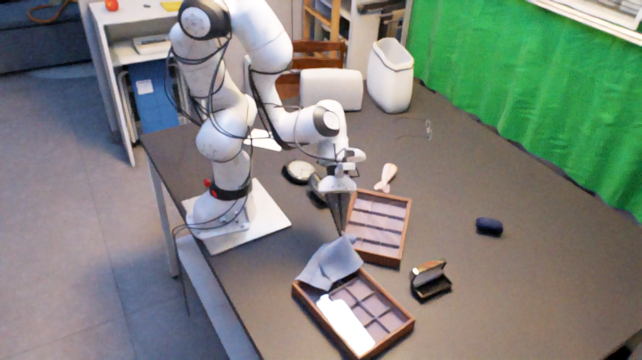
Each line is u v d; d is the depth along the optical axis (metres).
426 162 1.896
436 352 1.253
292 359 1.220
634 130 1.605
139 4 2.776
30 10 3.861
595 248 1.572
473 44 2.056
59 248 2.563
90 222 2.721
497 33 1.961
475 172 1.860
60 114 3.561
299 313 1.326
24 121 3.469
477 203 1.719
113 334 2.184
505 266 1.494
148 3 2.795
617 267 1.513
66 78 3.980
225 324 1.984
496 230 1.578
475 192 1.766
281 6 3.329
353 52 3.177
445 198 1.732
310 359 1.222
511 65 1.946
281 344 1.251
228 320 1.999
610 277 1.480
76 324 2.216
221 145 1.298
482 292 1.412
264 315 1.316
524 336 1.303
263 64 1.221
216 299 2.077
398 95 2.106
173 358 2.107
